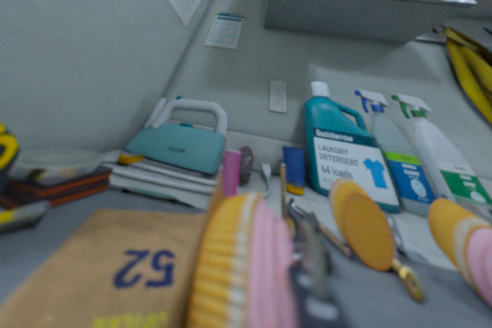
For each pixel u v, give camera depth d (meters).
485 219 0.236
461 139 0.478
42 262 0.100
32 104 0.226
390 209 0.295
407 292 0.127
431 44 0.734
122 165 0.285
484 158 0.448
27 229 0.121
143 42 0.429
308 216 0.187
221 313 0.061
